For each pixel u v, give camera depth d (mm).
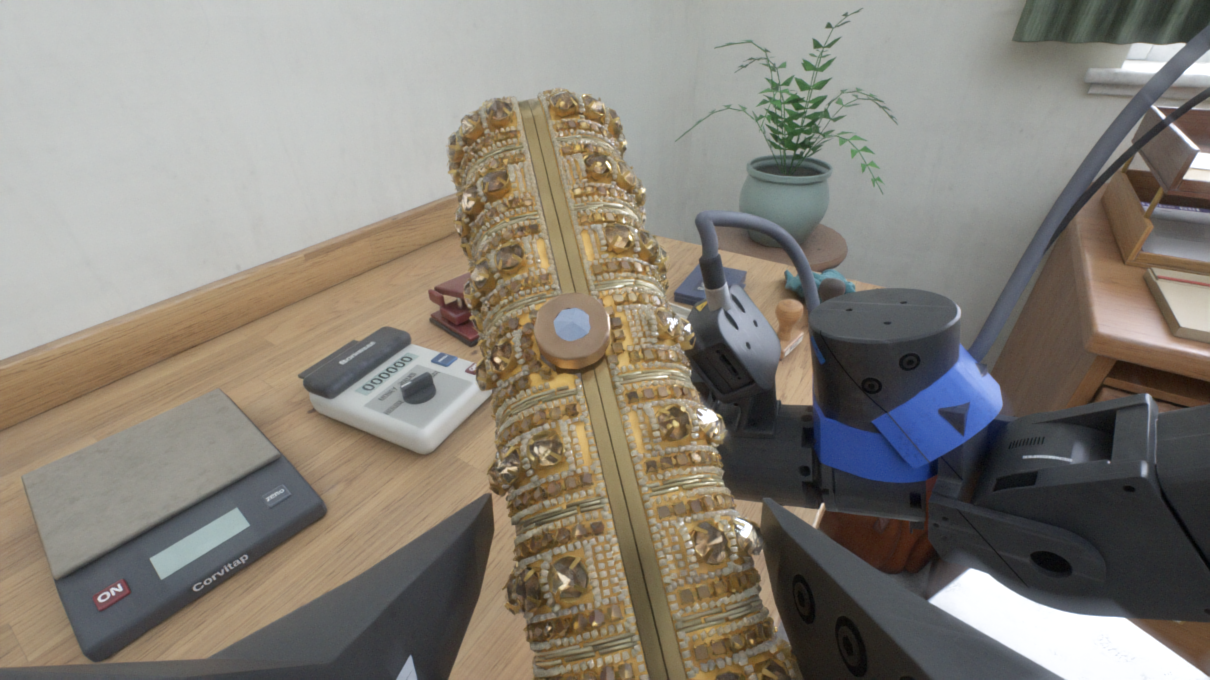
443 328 635
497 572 370
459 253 828
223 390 551
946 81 1170
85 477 411
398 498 427
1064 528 200
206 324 624
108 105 512
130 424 510
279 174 658
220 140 596
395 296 714
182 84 554
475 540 108
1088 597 206
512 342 127
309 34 638
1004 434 246
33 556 390
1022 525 204
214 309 626
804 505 281
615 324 123
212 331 631
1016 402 995
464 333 610
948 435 220
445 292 617
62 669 50
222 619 346
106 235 540
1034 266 236
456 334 620
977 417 219
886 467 242
